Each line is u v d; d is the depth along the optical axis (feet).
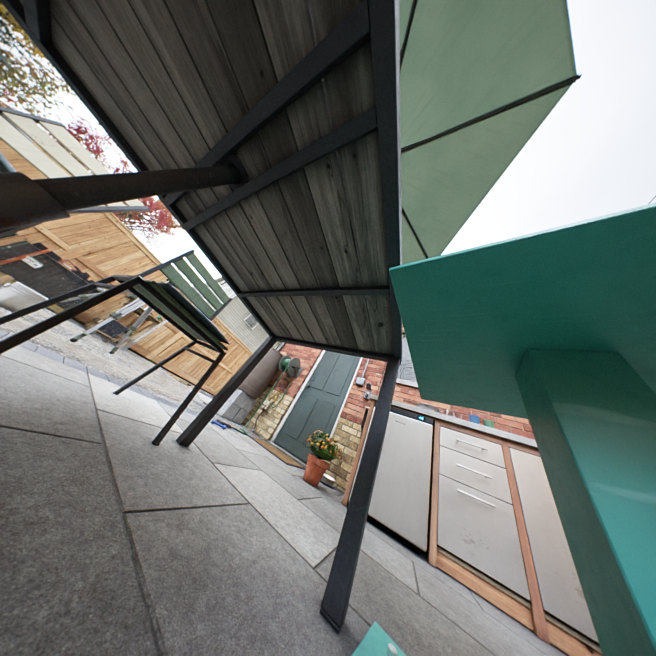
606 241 0.532
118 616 0.581
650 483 0.487
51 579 0.575
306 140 1.053
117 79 1.212
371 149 0.965
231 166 1.342
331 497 3.902
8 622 0.458
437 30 2.695
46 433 1.168
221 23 0.827
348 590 1.037
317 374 9.661
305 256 1.763
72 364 2.763
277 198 1.418
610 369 0.714
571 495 0.599
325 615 0.990
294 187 1.298
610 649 0.445
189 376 15.610
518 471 3.375
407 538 3.089
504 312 0.843
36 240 8.509
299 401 8.653
